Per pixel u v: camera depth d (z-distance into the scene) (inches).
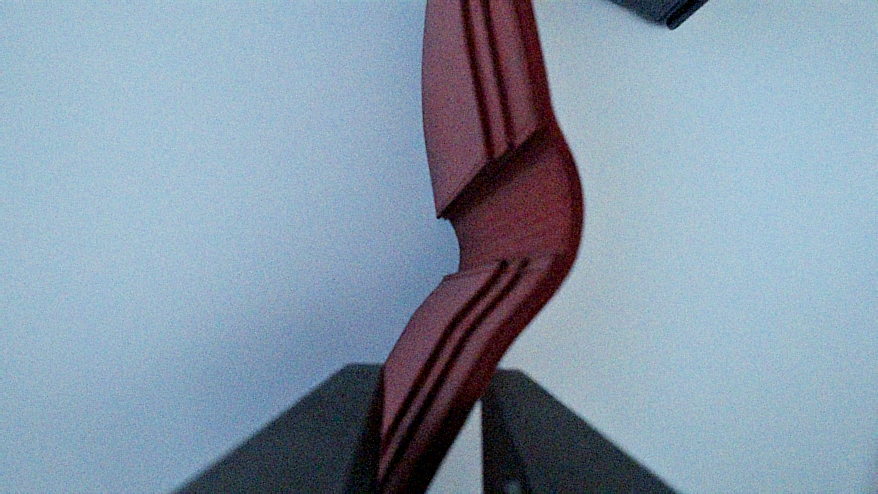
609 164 9.19
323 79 8.89
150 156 8.58
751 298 9.26
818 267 9.42
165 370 8.38
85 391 8.24
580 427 3.15
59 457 8.12
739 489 9.01
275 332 8.56
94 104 8.55
